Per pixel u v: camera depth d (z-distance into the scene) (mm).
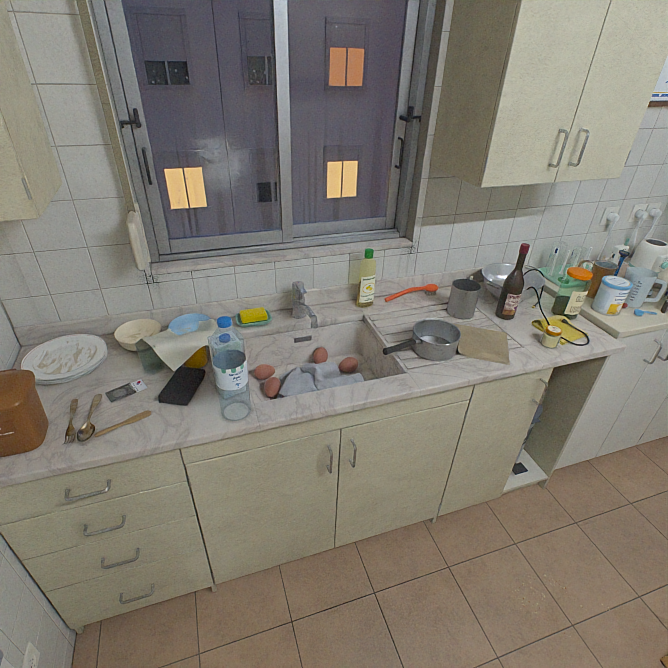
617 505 2019
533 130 1278
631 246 2176
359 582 1697
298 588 1671
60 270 1377
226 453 1236
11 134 918
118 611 1492
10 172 934
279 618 1583
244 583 1681
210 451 1212
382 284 1787
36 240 1308
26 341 1447
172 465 1195
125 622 1558
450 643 1532
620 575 1750
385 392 1314
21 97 1018
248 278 1601
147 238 1465
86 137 1207
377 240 1749
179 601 1621
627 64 1257
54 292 1408
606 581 1727
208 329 1449
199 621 1567
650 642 1553
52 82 1119
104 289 1455
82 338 1442
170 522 1324
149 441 1128
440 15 1343
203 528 1390
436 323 1543
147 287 1498
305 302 1715
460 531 1888
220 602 1622
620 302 1662
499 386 1478
